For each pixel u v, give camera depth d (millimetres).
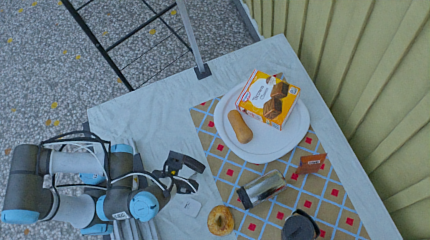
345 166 1019
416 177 868
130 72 2376
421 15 617
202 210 1030
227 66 1253
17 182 657
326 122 1093
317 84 1387
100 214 723
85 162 738
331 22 1048
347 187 990
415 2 620
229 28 2412
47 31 2714
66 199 757
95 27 2638
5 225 2004
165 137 1162
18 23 2825
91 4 2771
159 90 1253
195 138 1142
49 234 1936
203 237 993
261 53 1255
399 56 737
